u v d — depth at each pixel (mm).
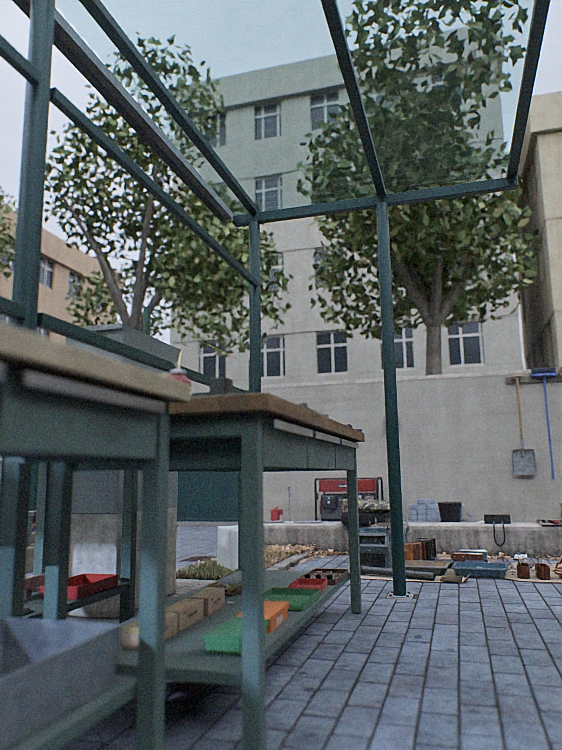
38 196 1736
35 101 1772
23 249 1692
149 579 1342
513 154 3161
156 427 1380
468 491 7108
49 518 1636
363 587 3472
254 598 1447
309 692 1799
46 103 1796
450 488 7169
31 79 1751
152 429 1361
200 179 3375
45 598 1600
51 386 988
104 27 2225
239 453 1564
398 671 1977
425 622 2622
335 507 6910
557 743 1446
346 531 4981
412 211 9134
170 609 1854
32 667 1045
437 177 9592
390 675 1943
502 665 2023
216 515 7934
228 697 1772
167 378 1357
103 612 2624
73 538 2722
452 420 7288
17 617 1445
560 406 6982
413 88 7930
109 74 2497
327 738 1493
